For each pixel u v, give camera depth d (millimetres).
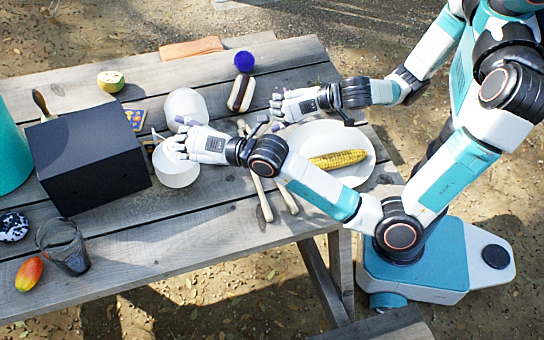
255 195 1231
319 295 1488
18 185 1196
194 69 1487
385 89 1169
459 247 1737
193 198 1206
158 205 1190
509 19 890
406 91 1254
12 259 1105
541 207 2118
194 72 1479
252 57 1450
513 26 870
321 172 972
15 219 1115
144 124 1346
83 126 1112
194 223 1163
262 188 1232
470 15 1040
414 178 972
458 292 1647
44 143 1078
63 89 1414
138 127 1325
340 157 1242
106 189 1144
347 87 1065
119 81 1372
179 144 1014
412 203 940
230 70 1491
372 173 1274
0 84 1830
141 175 1167
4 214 1124
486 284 1660
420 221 957
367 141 1313
